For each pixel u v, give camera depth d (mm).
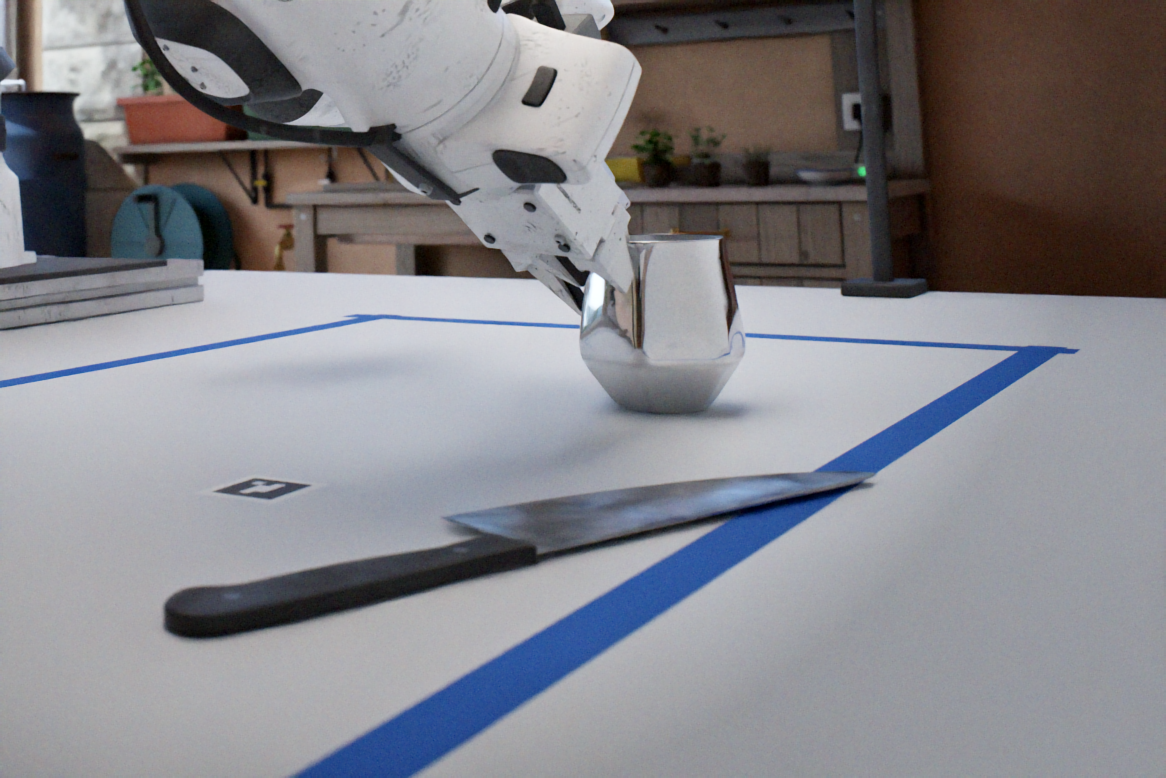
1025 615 434
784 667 397
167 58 710
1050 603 445
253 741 357
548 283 833
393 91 639
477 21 648
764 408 785
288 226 4330
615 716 366
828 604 450
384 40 619
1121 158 3229
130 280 1383
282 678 400
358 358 1021
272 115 926
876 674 390
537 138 630
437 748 349
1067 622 427
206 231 4493
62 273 1283
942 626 427
